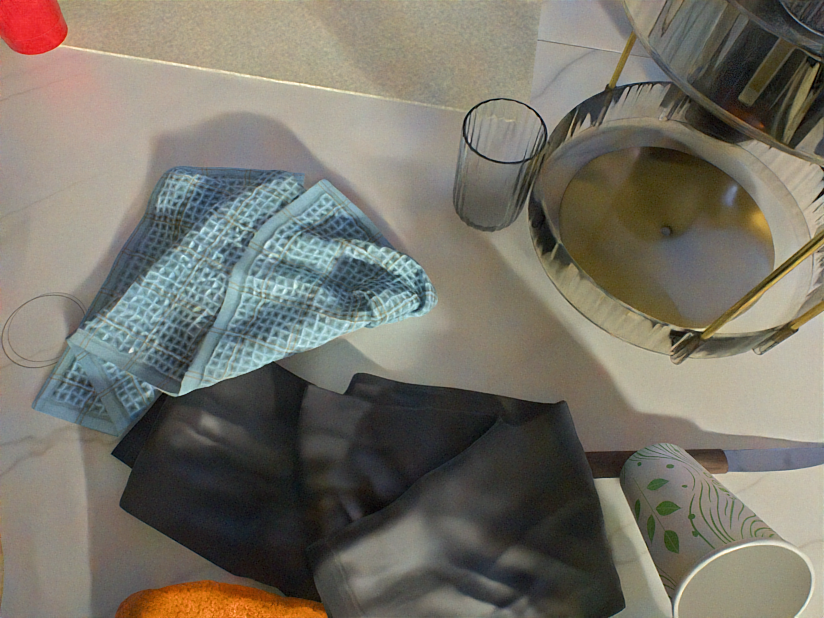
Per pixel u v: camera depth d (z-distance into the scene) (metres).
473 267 0.520
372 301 0.453
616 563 0.422
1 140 0.558
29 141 0.559
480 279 0.516
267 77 0.601
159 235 0.518
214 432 0.440
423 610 0.380
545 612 0.394
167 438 0.426
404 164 0.565
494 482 0.421
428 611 0.380
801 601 0.337
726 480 0.451
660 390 0.479
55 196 0.534
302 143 0.571
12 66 0.597
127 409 0.443
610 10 0.668
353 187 0.551
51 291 0.494
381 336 0.489
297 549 0.401
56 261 0.506
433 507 0.399
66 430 0.446
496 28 0.644
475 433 0.452
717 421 0.470
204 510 0.423
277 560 0.398
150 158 0.556
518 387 0.475
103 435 0.446
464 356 0.485
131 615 0.340
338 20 0.640
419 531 0.391
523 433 0.434
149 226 0.522
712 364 0.490
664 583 0.348
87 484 0.431
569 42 0.644
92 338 0.464
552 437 0.426
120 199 0.535
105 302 0.489
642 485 0.395
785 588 0.348
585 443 0.458
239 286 0.466
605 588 0.403
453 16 0.650
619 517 0.436
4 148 0.554
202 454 0.433
